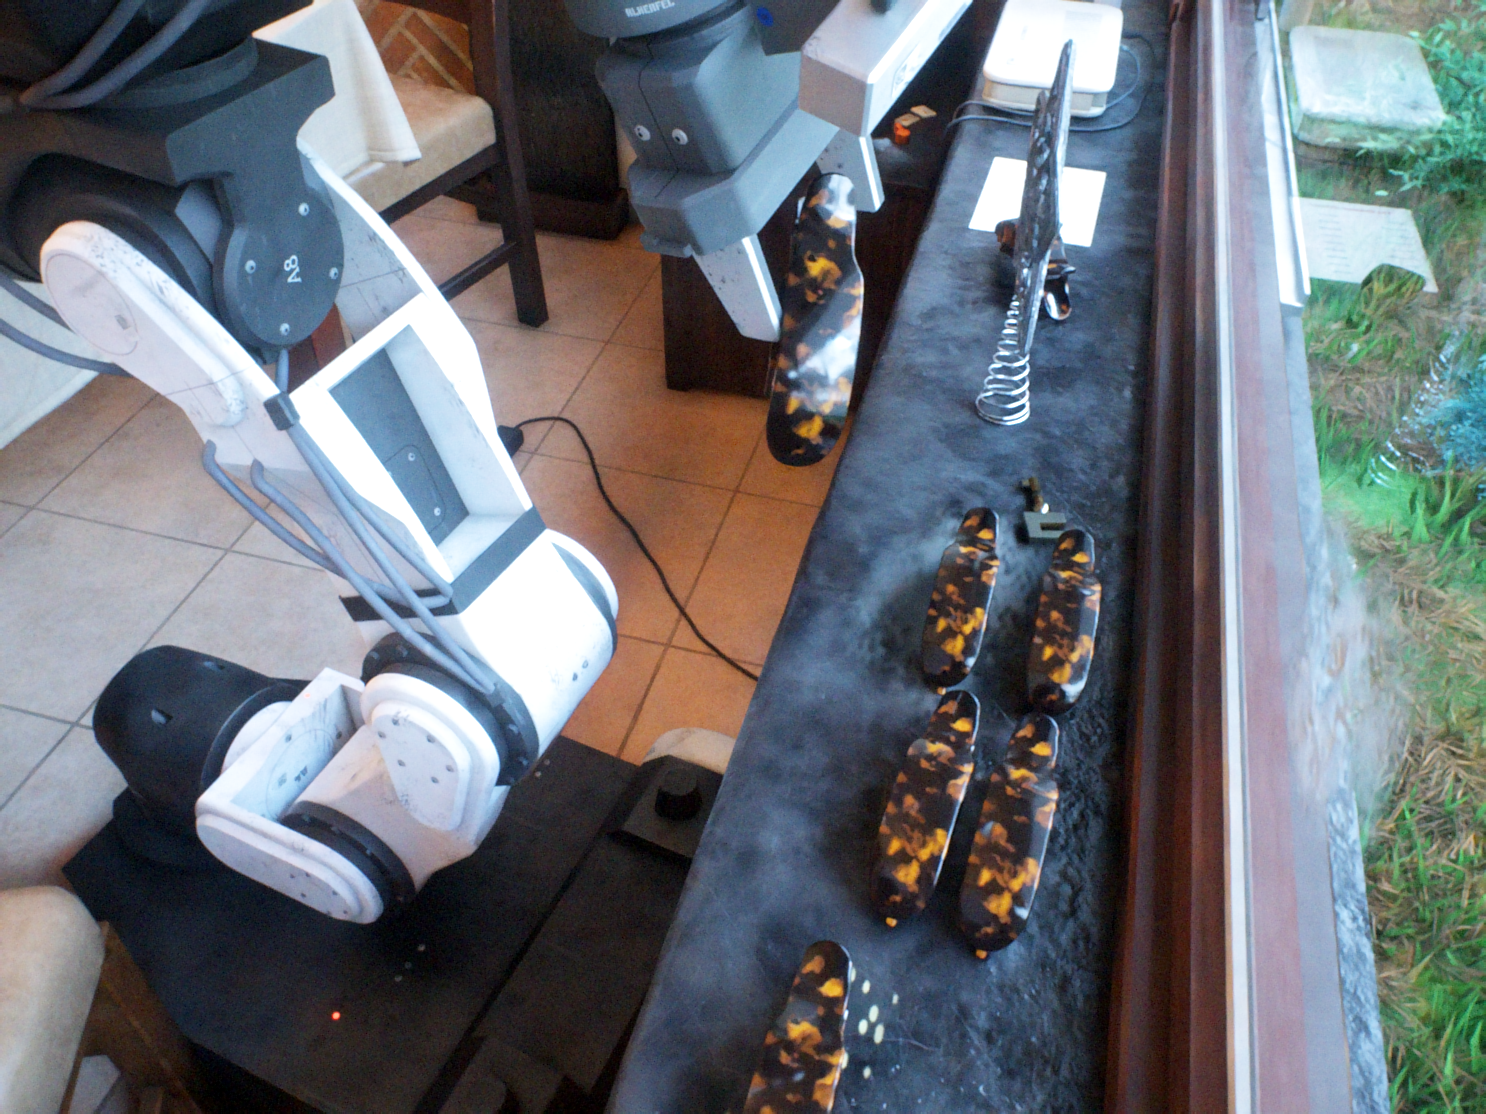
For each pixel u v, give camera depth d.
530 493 1.958
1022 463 0.822
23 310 1.094
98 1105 1.237
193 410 0.719
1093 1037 0.527
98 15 0.558
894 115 1.972
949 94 2.037
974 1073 0.515
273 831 1.086
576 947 1.162
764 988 0.542
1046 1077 0.514
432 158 1.917
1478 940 1.488
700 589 1.798
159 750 1.161
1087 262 1.024
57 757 1.561
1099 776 0.630
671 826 1.240
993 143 1.196
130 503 1.932
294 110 0.692
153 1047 1.028
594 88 2.389
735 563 1.840
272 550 1.853
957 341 0.933
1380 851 1.607
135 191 0.687
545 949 1.160
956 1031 0.528
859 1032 0.527
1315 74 3.415
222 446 0.747
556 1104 1.037
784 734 0.648
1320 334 2.554
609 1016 1.112
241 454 0.743
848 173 0.513
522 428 2.086
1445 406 2.274
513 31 2.345
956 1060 0.519
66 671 1.669
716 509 1.932
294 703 1.195
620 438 2.067
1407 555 2.053
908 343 0.930
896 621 0.711
